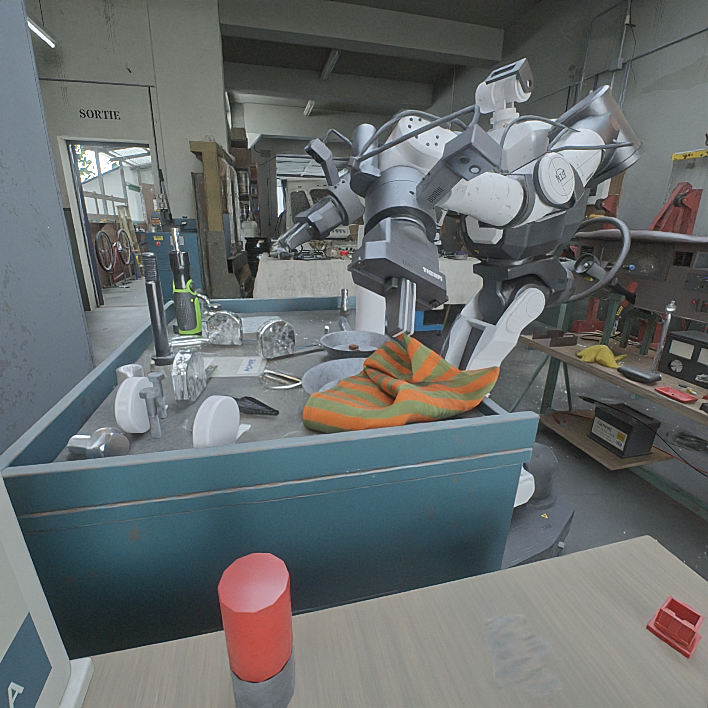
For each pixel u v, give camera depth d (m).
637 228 3.408
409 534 0.349
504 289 1.008
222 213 3.763
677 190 2.815
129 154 8.209
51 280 0.984
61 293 1.032
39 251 0.935
